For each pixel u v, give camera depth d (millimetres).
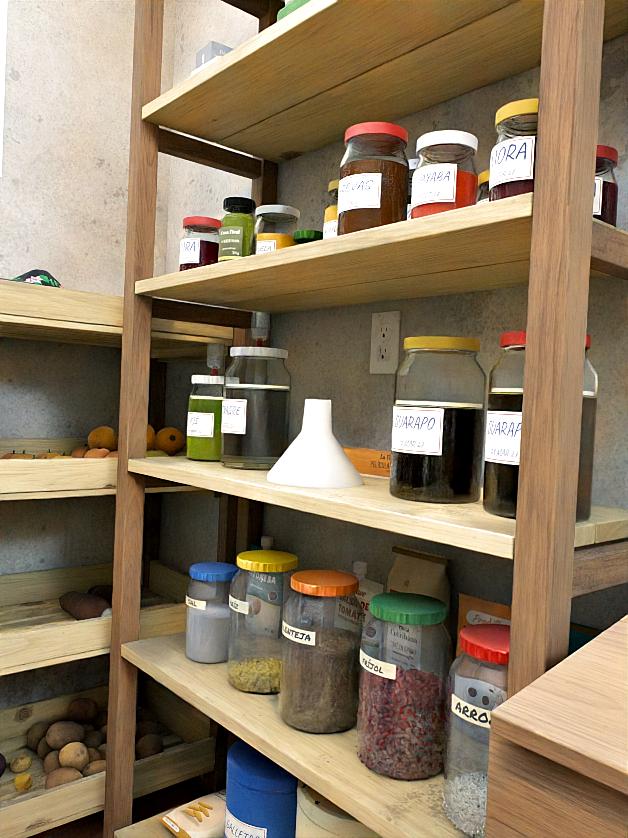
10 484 1296
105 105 1797
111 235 1825
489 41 987
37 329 1407
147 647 1338
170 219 1915
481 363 1127
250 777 1169
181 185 1873
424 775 905
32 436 1719
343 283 1113
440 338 900
